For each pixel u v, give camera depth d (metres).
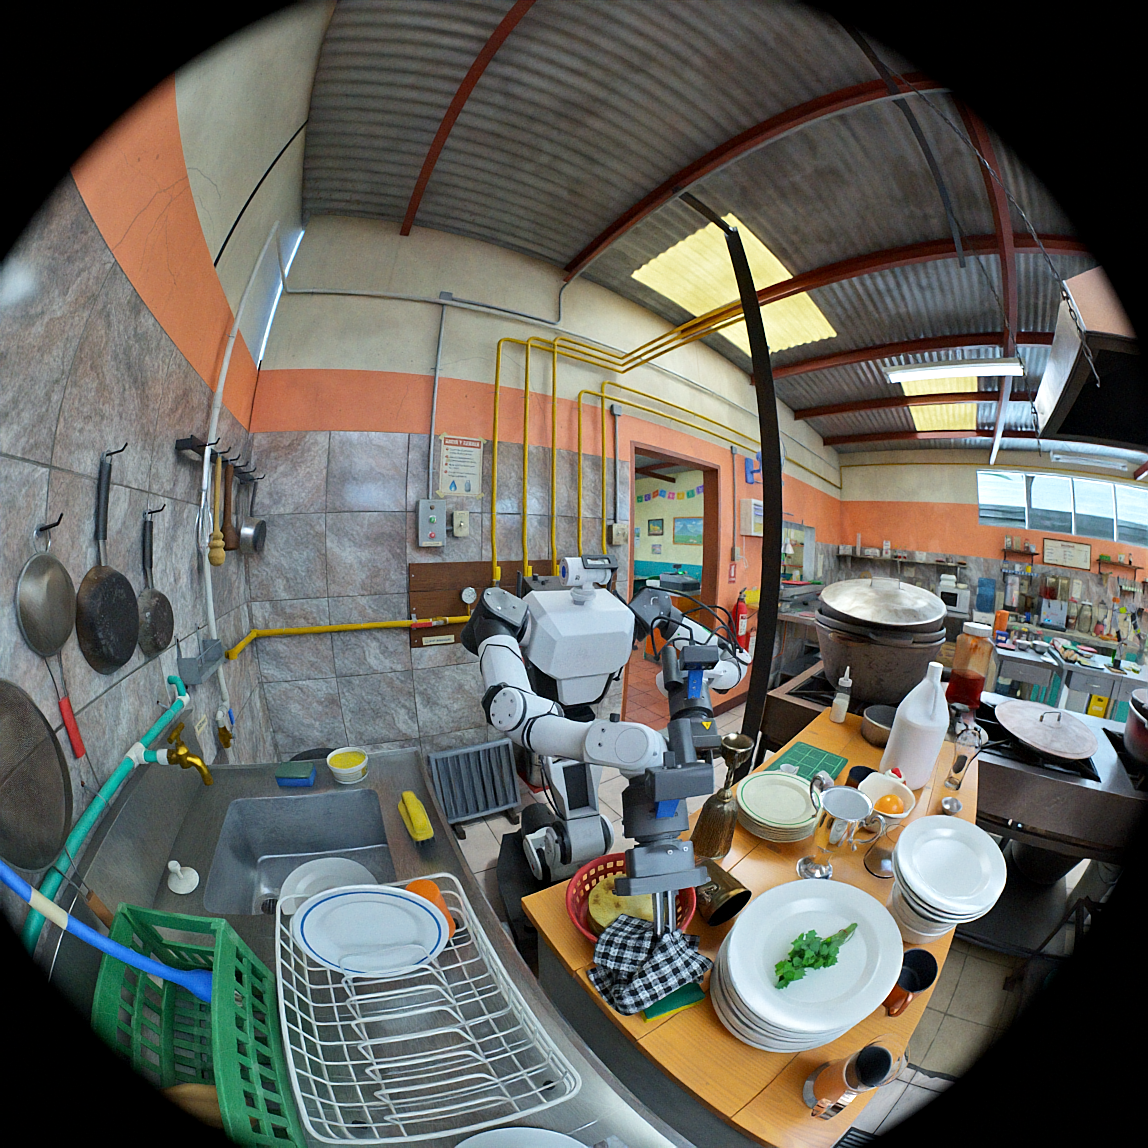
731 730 2.609
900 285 0.947
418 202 1.011
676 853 0.366
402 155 0.743
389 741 1.559
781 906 0.295
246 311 0.827
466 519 1.600
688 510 6.816
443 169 0.875
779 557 1.244
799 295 1.487
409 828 0.552
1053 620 1.230
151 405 0.389
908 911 0.193
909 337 1.325
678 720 0.468
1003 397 1.011
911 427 2.534
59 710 0.152
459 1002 0.237
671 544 7.281
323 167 0.663
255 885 0.459
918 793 0.484
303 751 1.347
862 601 0.927
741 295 1.162
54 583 0.157
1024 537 1.714
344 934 0.249
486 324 1.552
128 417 0.318
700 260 1.457
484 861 1.401
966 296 0.648
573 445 1.882
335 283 1.143
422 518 1.467
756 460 2.806
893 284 0.980
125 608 0.339
